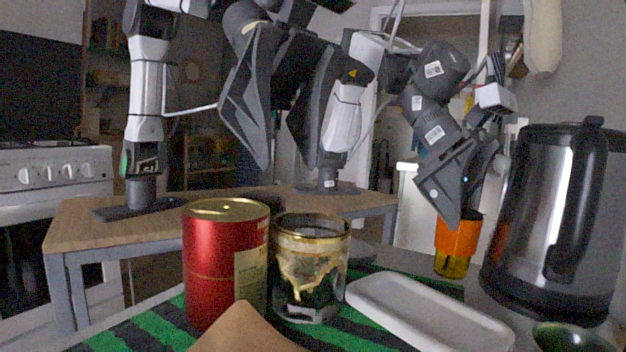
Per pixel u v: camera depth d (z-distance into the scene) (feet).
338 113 2.459
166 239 1.635
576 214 0.739
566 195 0.888
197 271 0.795
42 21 3.628
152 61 1.663
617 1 1.185
